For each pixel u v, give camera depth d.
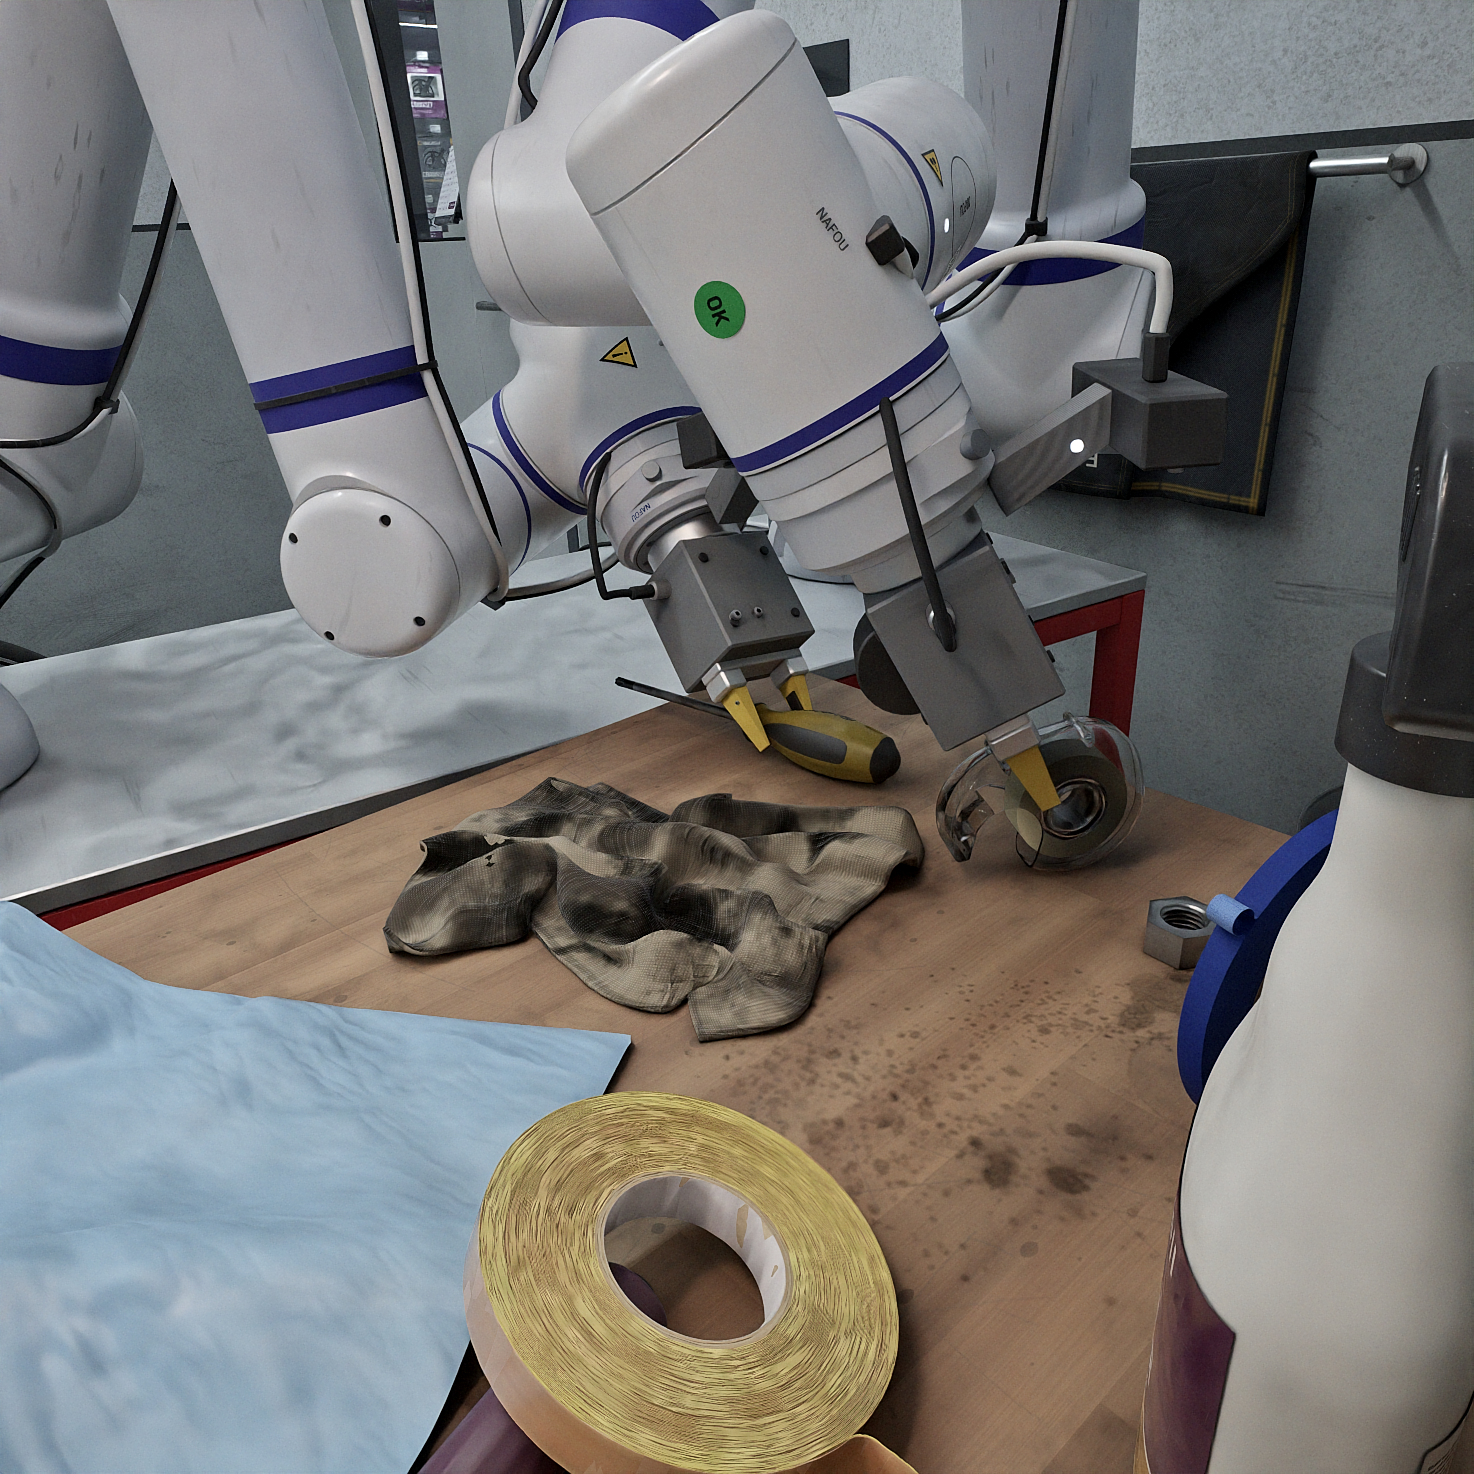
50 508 0.820
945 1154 0.394
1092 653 1.747
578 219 0.548
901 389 0.427
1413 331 1.291
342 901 0.562
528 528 0.727
